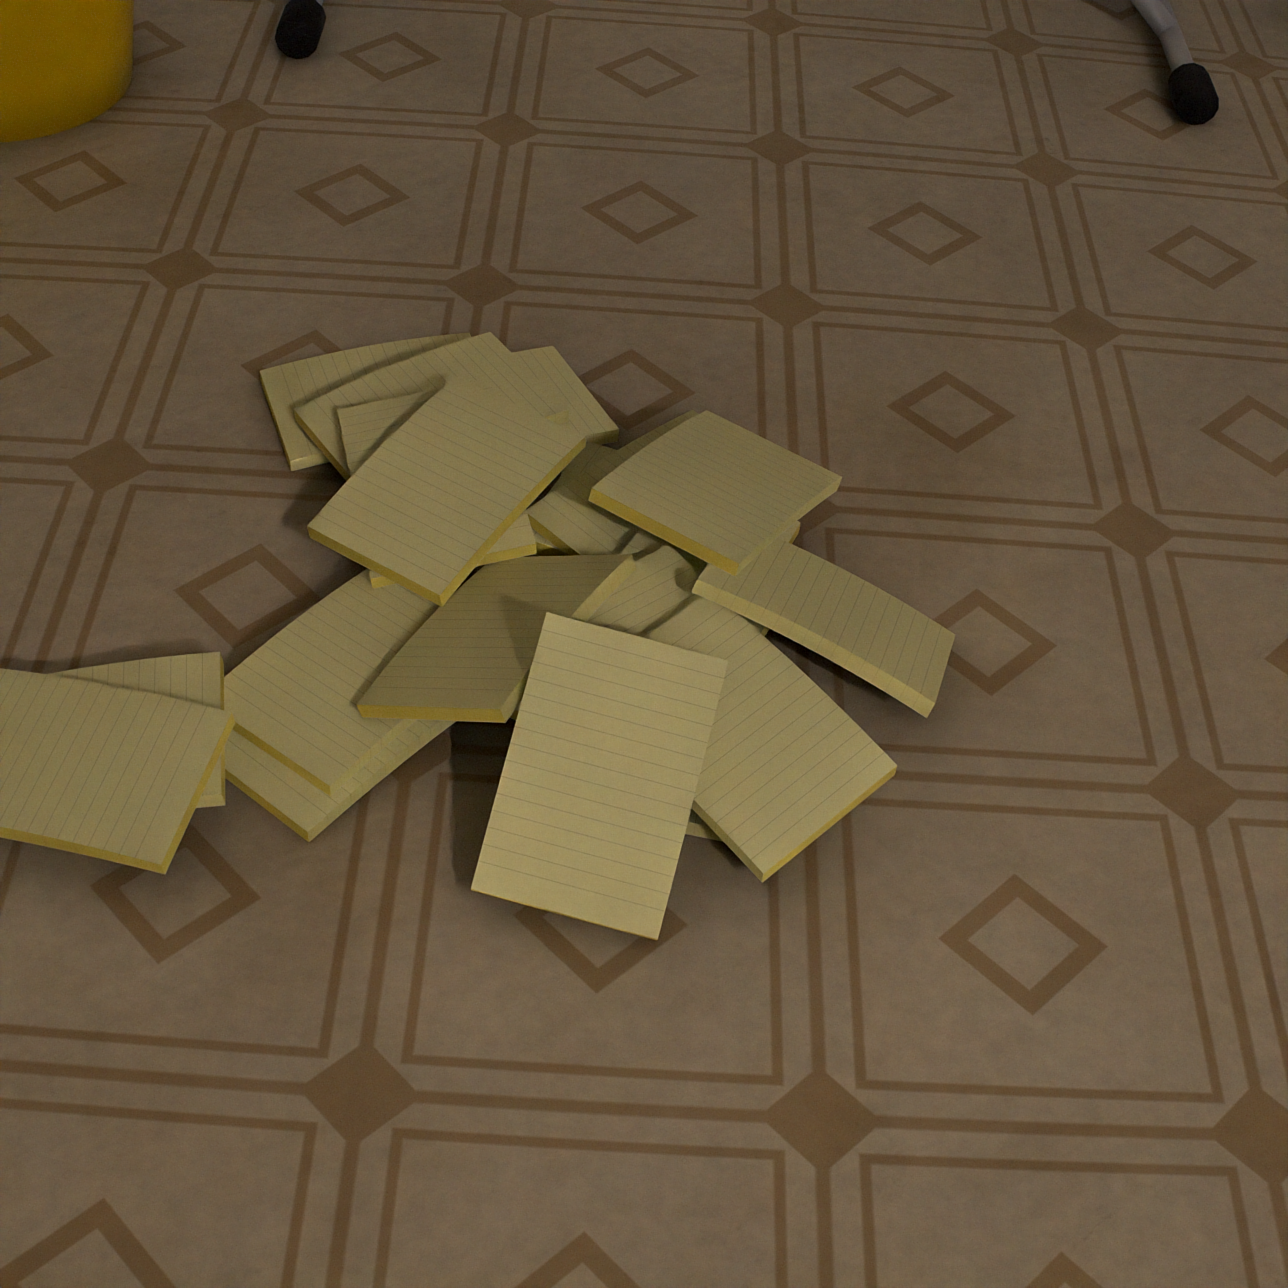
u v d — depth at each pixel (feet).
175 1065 3.072
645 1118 3.066
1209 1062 3.205
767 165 5.151
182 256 4.680
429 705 3.425
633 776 3.336
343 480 4.119
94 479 4.072
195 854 3.380
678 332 4.578
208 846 3.395
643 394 4.398
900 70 5.592
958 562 4.062
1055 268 4.892
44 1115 2.987
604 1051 3.151
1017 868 3.482
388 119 5.202
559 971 3.258
